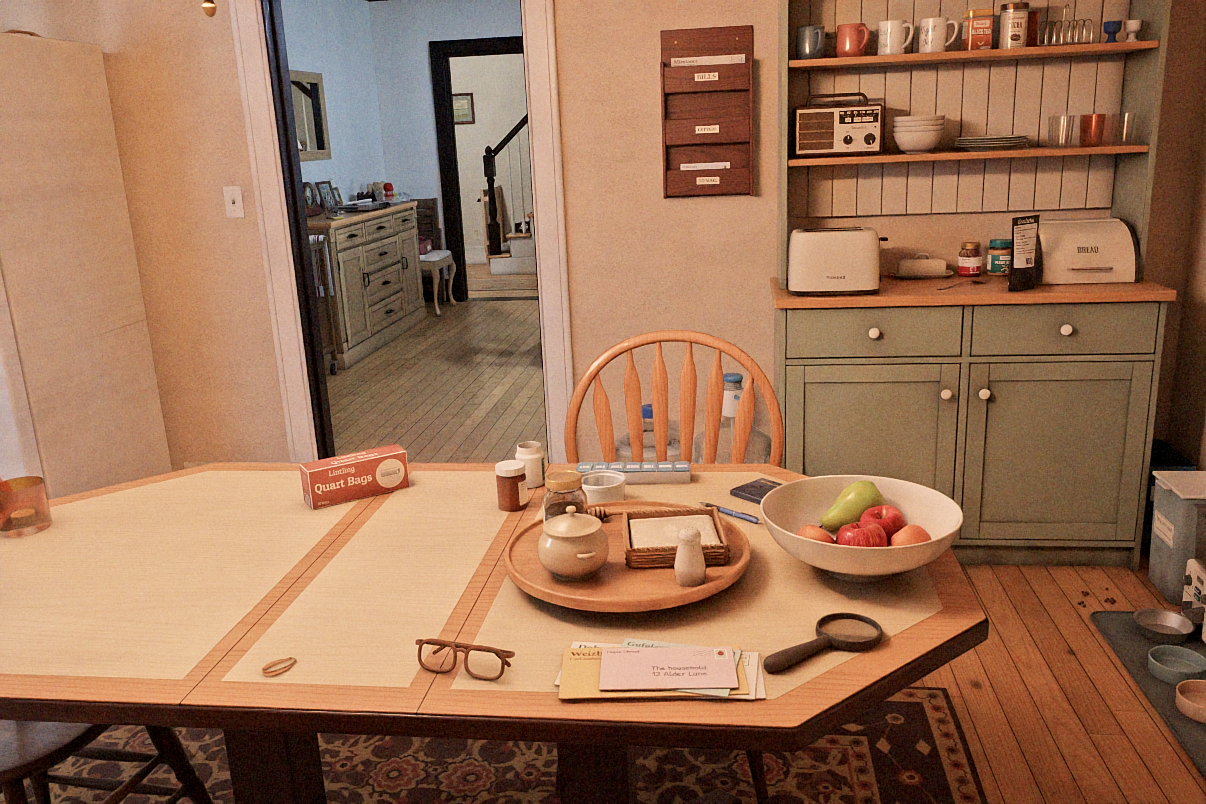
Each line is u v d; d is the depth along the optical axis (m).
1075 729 2.304
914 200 3.259
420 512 1.784
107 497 1.936
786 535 1.391
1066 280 2.991
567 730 1.141
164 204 3.646
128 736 2.440
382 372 6.141
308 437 3.802
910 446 3.067
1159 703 2.382
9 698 1.241
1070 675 2.524
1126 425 2.961
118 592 1.517
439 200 8.417
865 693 1.173
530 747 2.322
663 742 1.129
